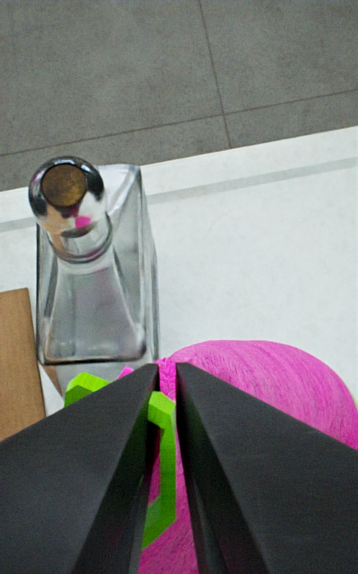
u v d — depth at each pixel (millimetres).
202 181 510
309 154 511
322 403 323
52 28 1594
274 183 511
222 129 1525
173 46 1573
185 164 514
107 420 118
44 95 1558
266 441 110
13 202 511
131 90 1553
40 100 1556
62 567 81
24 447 108
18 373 482
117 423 117
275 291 493
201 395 127
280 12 1583
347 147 512
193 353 162
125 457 111
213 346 194
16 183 1515
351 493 95
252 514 91
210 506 114
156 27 1585
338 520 89
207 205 509
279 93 1539
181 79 1555
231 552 100
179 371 139
